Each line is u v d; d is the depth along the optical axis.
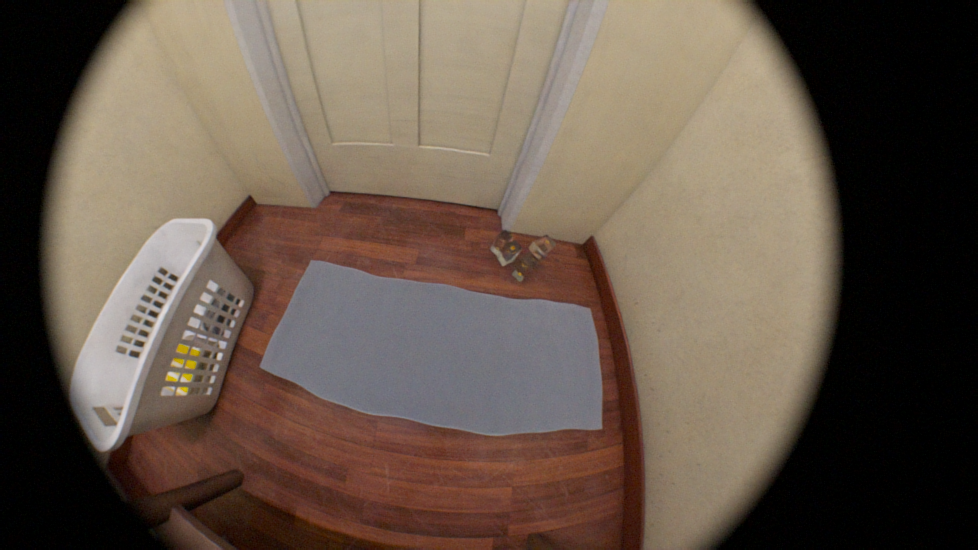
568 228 0.666
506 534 0.217
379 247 0.651
